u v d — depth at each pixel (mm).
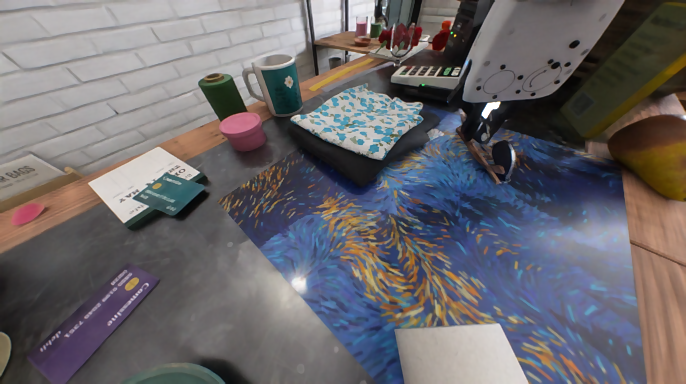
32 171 647
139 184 264
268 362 144
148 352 150
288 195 249
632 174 252
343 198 242
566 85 434
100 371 144
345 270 184
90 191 270
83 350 152
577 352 139
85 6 594
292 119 302
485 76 204
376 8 1538
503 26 169
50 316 169
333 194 247
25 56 560
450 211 223
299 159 296
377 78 506
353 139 259
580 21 155
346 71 548
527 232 202
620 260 180
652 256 183
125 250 208
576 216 213
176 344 153
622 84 264
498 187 244
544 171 259
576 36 163
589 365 135
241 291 177
